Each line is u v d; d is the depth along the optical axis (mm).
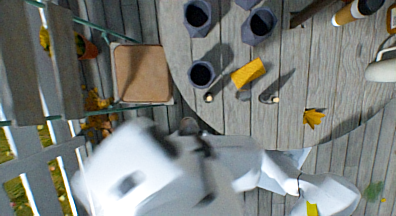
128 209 88
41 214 978
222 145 189
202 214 68
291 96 530
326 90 524
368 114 540
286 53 500
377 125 1283
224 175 108
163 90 743
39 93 486
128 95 749
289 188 555
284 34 488
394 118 1269
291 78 517
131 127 86
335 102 533
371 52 498
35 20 1018
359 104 533
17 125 451
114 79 779
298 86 522
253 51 500
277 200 1449
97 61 1208
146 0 1105
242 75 512
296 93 527
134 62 714
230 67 511
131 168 86
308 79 522
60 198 2031
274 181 810
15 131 871
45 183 1014
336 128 552
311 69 510
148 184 85
